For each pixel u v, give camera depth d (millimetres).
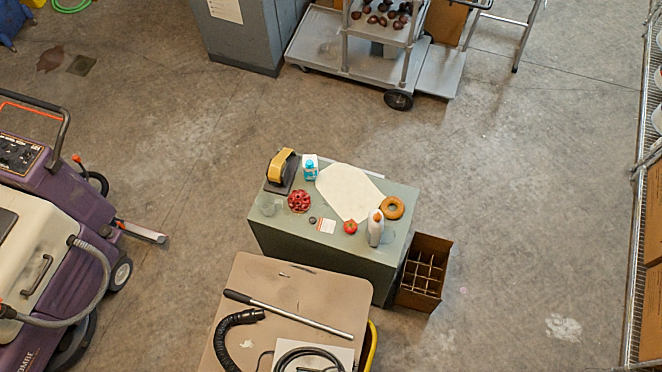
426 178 2970
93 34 3530
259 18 2838
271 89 3285
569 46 3423
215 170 3013
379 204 2004
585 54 3389
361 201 2028
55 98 3276
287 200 2037
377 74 3093
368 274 2115
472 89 3265
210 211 2890
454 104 3212
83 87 3314
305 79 3319
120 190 2959
